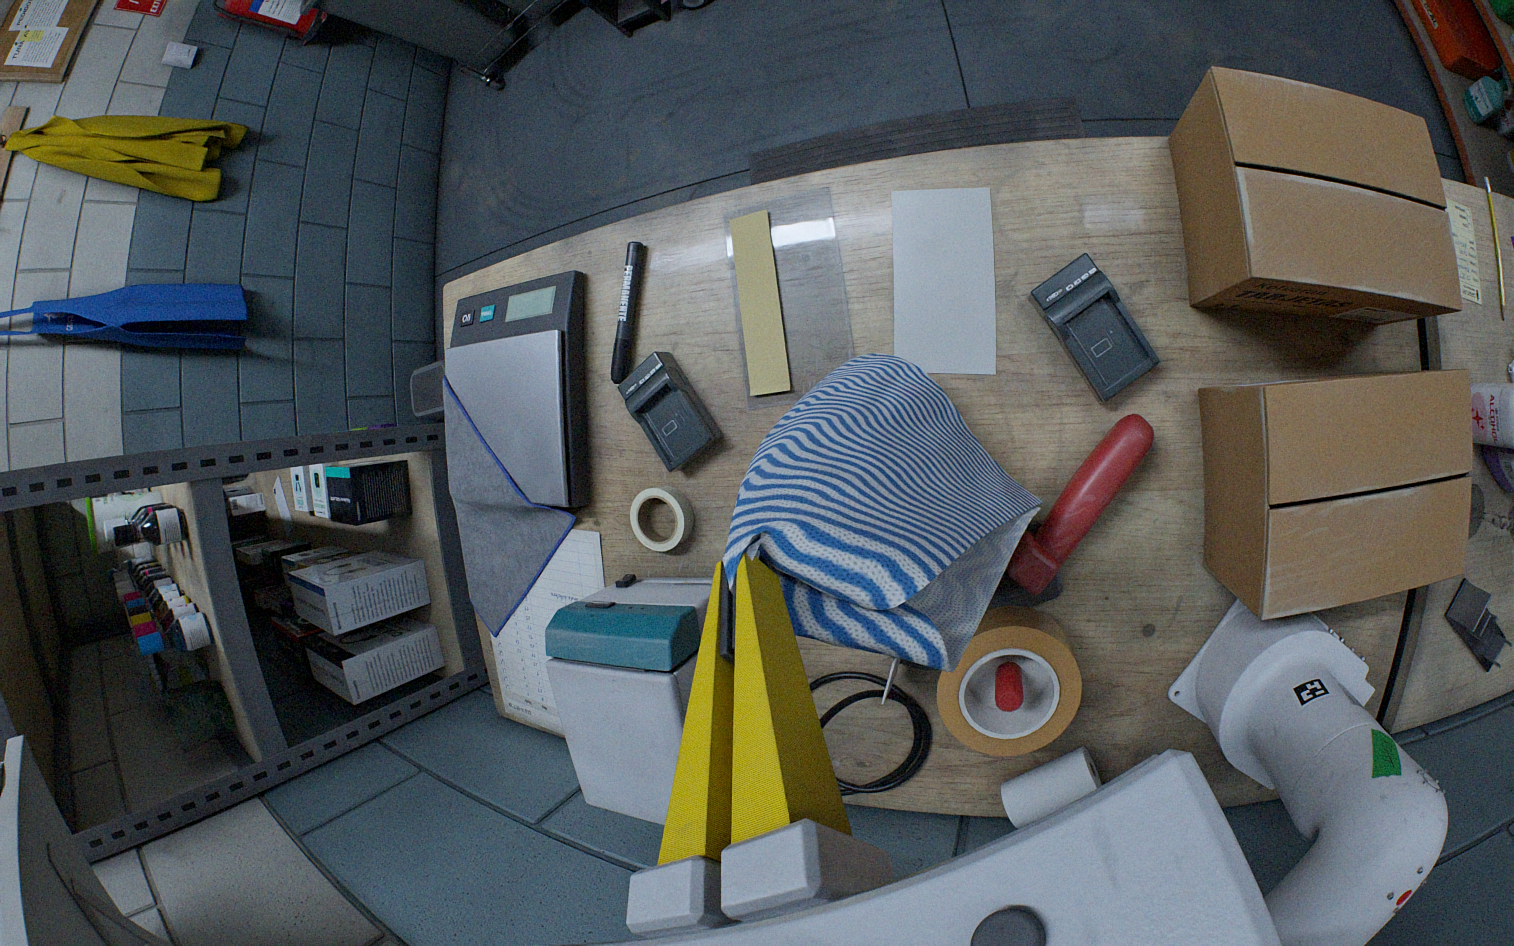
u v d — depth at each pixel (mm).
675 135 1422
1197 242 302
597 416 554
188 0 673
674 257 502
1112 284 359
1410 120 142
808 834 63
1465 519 158
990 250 393
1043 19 996
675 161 1430
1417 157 147
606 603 452
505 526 621
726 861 67
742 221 467
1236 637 309
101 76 501
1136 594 372
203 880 242
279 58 1097
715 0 1325
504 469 559
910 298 423
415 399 1681
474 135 1755
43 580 519
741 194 470
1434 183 143
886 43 1163
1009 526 246
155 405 925
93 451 735
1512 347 193
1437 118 498
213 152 952
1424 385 174
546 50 1589
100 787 269
